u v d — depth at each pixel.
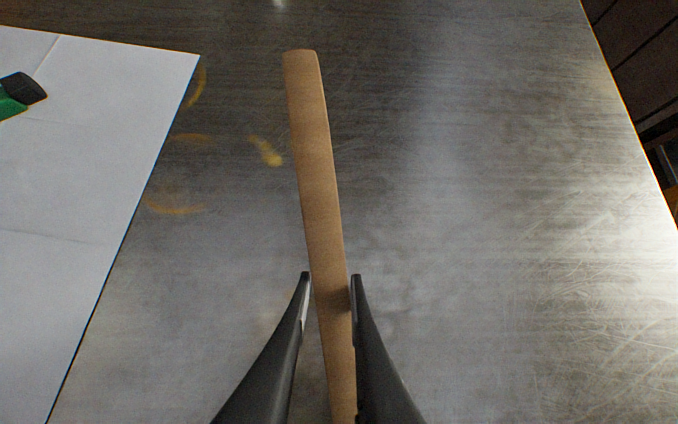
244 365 0.134
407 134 0.184
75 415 0.124
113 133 0.172
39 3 0.205
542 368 0.141
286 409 0.077
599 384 0.140
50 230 0.150
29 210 0.153
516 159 0.183
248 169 0.169
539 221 0.168
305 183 0.116
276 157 0.173
